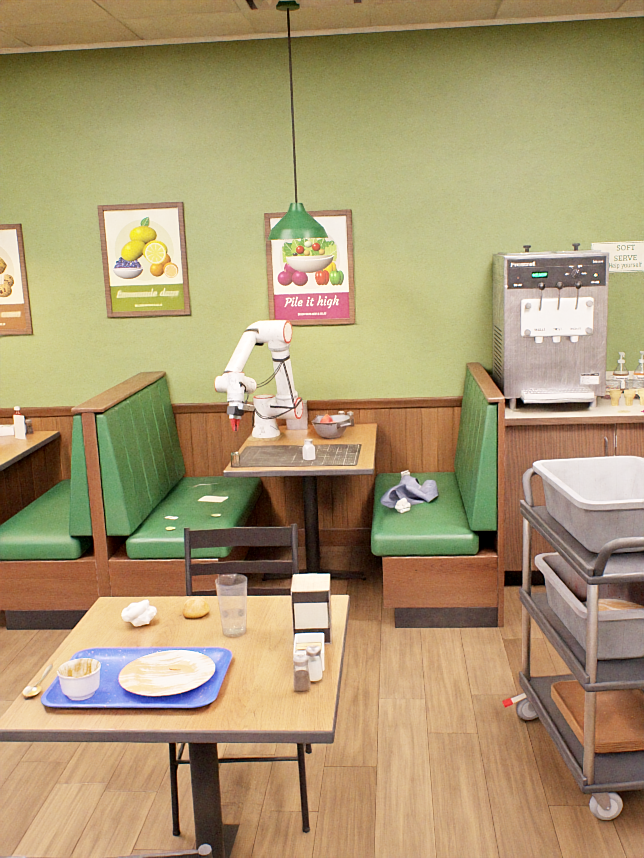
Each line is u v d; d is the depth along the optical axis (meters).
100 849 2.717
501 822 2.768
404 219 4.920
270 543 3.039
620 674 2.660
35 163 5.006
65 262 5.110
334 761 3.128
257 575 4.916
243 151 4.908
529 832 2.716
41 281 5.143
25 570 4.260
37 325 5.199
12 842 2.765
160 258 5.060
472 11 4.477
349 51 4.760
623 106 4.715
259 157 4.909
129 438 4.367
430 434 5.155
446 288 4.980
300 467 4.199
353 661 3.866
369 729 3.324
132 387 4.618
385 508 4.477
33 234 5.090
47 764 3.179
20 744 3.316
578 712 3.031
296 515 5.318
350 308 5.021
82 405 4.137
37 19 4.297
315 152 4.881
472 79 4.743
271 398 4.790
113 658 2.302
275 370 4.604
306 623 2.345
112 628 2.494
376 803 2.886
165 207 4.982
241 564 3.042
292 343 5.109
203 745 2.342
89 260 5.097
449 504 4.497
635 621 2.696
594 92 4.712
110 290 5.112
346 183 4.903
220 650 2.292
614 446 4.390
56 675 2.230
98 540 4.200
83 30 4.547
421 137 4.824
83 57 4.868
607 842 2.658
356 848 2.675
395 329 5.049
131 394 4.498
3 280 5.154
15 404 5.309
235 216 4.985
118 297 5.124
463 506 4.474
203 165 4.940
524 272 4.371
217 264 5.048
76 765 3.166
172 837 2.759
